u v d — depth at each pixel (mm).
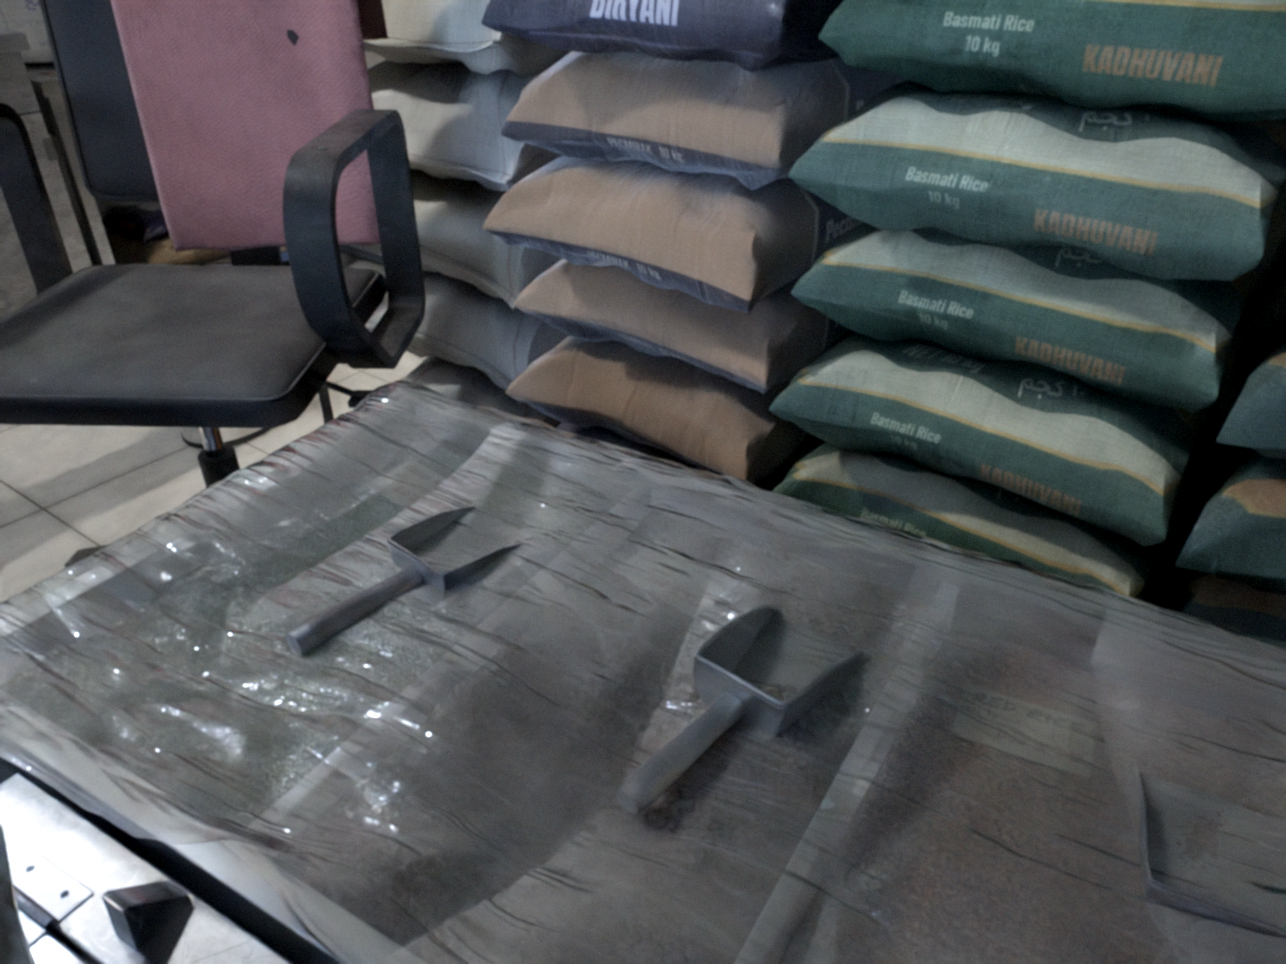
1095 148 648
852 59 713
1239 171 599
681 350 956
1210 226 594
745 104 807
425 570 664
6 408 1130
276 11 1358
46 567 2006
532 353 1699
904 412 795
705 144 831
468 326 1813
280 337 1238
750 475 930
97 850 488
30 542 2080
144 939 445
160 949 444
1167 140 623
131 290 1366
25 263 2577
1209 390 639
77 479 2297
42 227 1444
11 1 2631
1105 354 688
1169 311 671
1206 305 668
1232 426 628
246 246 1500
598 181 926
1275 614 723
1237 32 570
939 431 778
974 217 702
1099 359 691
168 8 1360
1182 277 643
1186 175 612
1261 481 670
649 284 979
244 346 1207
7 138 1380
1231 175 597
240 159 1442
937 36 672
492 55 1434
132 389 1135
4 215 2503
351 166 1438
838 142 724
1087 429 723
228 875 467
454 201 1713
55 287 1427
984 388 768
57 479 2297
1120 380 688
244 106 1411
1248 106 578
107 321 1287
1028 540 789
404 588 662
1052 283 717
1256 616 726
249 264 1579
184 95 1407
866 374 809
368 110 1315
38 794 518
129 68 1394
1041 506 798
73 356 1189
